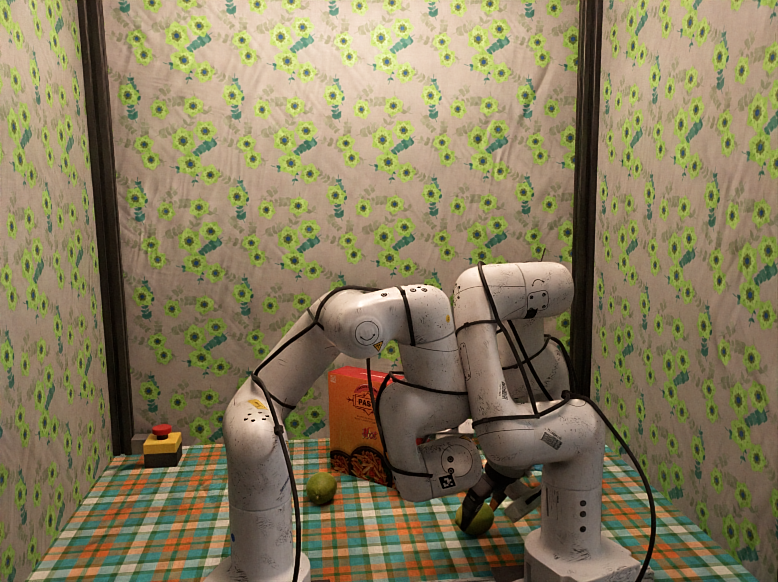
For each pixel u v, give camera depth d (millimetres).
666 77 1316
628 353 1507
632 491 1398
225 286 1623
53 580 1117
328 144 1601
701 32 1198
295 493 838
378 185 1627
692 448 1266
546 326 1725
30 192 1183
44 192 1245
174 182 1576
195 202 1587
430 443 994
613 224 1561
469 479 967
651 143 1380
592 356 1701
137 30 1520
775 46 1013
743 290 1102
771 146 1027
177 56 1537
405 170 1629
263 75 1563
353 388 1451
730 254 1133
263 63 1559
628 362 1509
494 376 926
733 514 1149
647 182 1400
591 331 1697
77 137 1434
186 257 1603
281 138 1587
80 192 1440
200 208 1591
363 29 1572
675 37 1281
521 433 909
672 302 1318
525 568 997
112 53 1522
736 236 1116
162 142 1560
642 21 1403
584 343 1709
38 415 1188
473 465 969
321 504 1359
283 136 1587
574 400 963
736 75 1105
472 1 1589
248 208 1602
